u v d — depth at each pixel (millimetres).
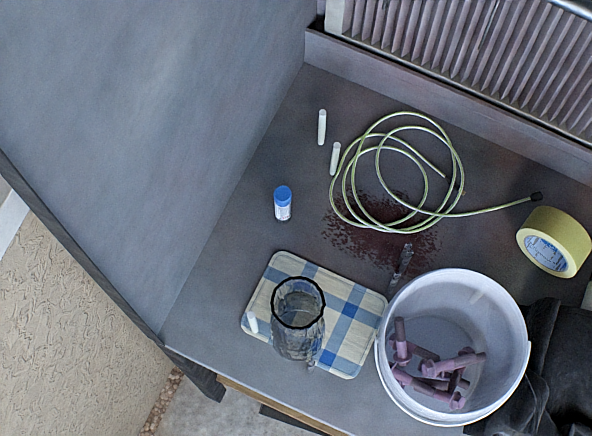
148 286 960
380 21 1114
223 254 1148
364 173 1195
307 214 1171
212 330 1106
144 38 638
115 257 799
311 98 1243
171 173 863
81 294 1080
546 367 1028
